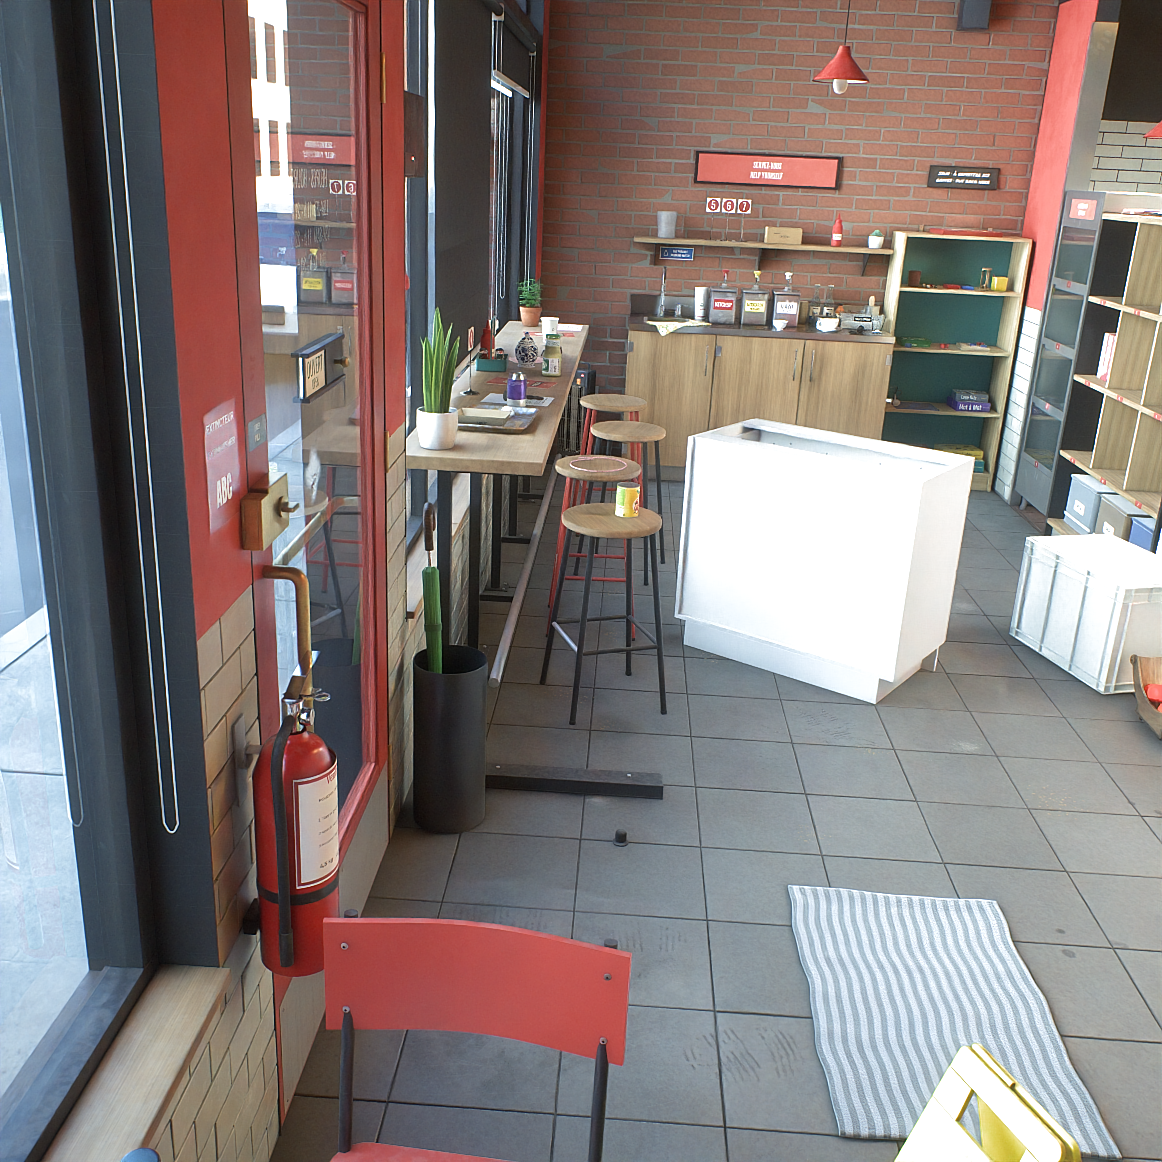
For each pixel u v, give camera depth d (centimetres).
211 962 175.7
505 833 320.7
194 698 161.0
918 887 304.7
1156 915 297.7
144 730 163.1
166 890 171.8
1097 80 599.1
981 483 704.2
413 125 321.4
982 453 702.7
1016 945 283.3
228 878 178.6
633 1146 219.7
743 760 366.7
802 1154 219.7
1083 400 594.6
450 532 347.2
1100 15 589.4
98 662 154.3
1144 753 383.7
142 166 138.0
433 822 318.0
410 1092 230.0
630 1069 238.6
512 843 316.0
